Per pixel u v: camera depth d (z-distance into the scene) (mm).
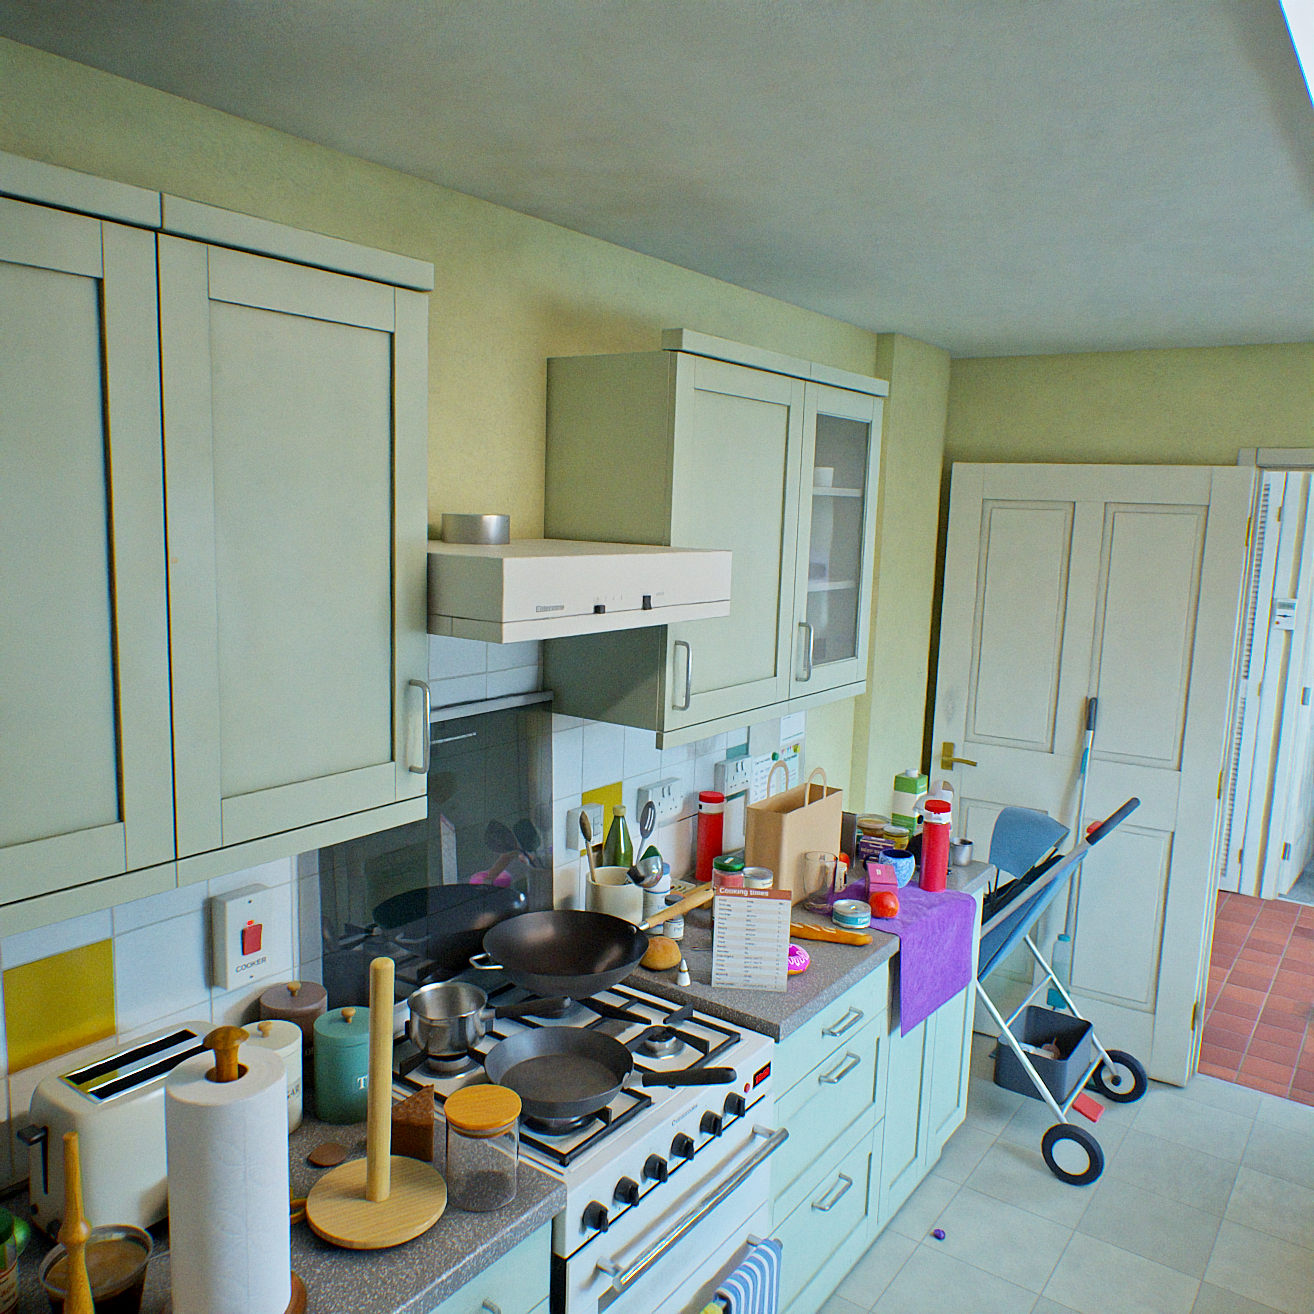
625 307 2387
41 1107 1377
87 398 1173
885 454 3429
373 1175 1447
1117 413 3610
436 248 1938
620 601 1730
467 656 2106
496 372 2092
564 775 2386
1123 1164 3193
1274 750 5392
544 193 1957
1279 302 2711
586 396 2153
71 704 1196
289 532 1397
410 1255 1388
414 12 1237
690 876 2827
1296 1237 2893
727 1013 2103
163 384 1232
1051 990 3663
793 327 2984
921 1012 2591
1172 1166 3191
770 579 2412
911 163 1718
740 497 2272
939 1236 2833
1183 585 3463
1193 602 3459
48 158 1403
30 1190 1406
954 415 3927
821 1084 2283
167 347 1230
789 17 1218
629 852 2466
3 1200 1466
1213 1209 2999
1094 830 3030
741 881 2440
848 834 2928
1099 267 2394
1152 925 3620
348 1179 1496
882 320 3164
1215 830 3563
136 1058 1501
